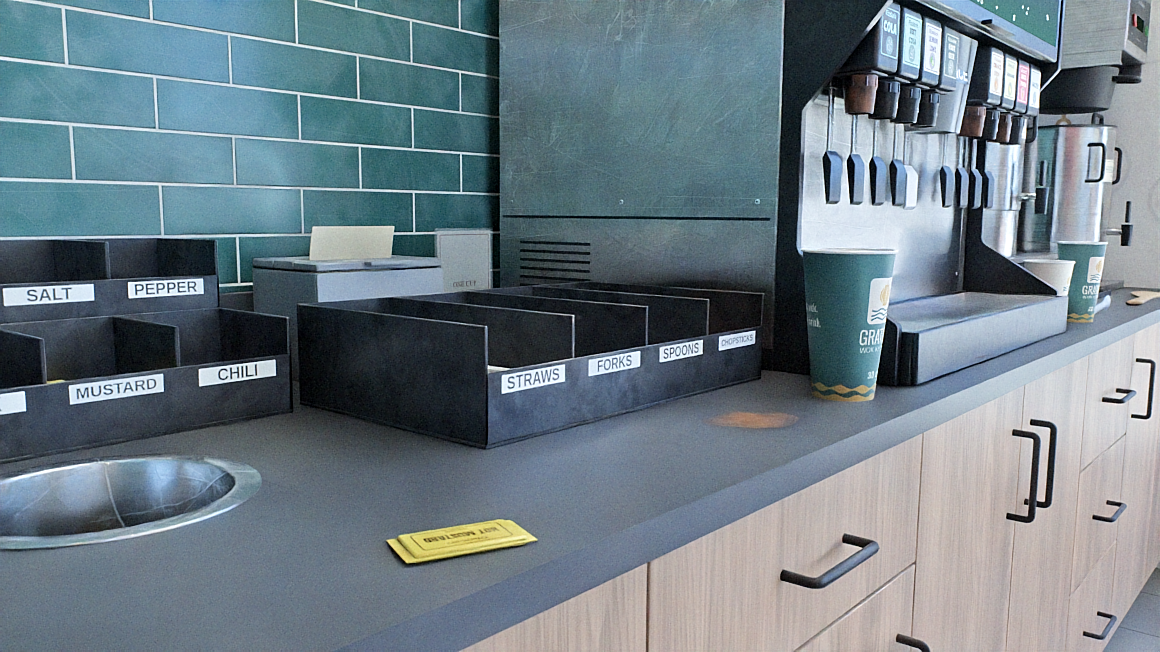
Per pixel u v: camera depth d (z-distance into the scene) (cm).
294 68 127.7
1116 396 194.9
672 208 132.3
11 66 101.5
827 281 102.7
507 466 76.5
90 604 49.1
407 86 142.7
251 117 123.5
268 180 126.3
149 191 114.2
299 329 98.9
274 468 75.4
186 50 116.1
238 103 122.0
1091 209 263.6
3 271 99.1
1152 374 206.3
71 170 107.1
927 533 112.6
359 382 92.7
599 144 139.8
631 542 62.0
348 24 133.7
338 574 53.4
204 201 119.6
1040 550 156.7
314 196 131.9
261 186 125.5
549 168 146.7
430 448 82.2
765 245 123.3
